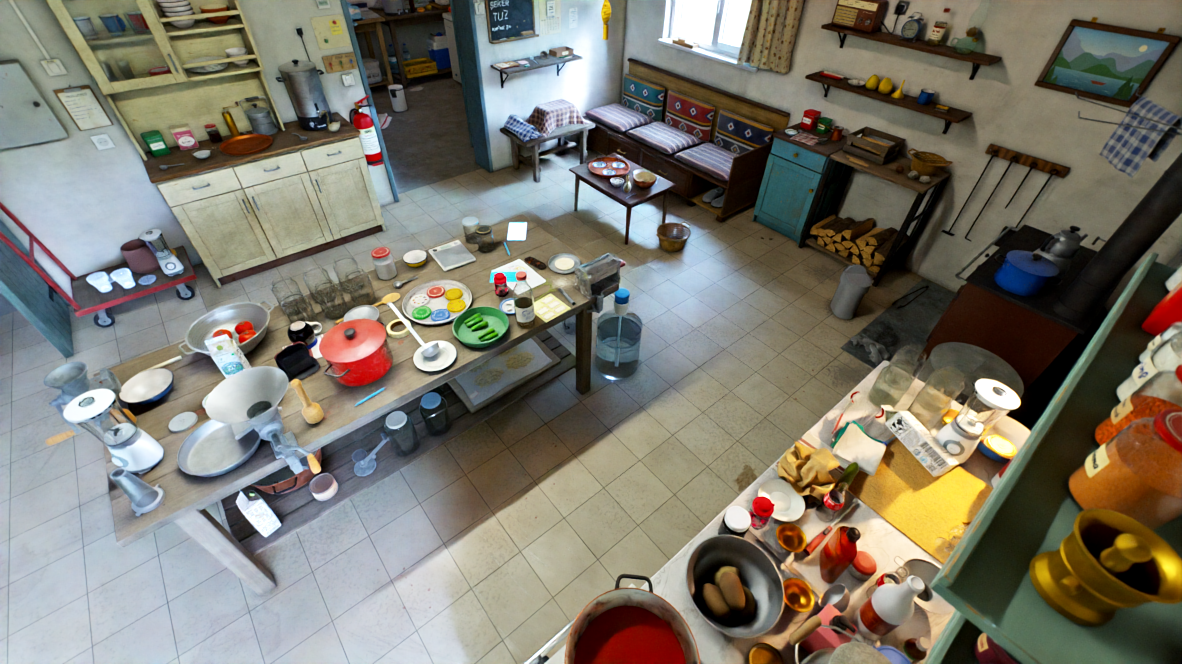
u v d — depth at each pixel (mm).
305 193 3608
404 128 5818
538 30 4574
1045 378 3141
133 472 1626
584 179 4151
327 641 1997
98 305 3138
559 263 2552
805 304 3627
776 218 4246
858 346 3299
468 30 4232
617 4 4964
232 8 3107
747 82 4366
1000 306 2540
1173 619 603
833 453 1680
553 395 2949
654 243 4167
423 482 2517
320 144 3511
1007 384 2267
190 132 3269
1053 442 788
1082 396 860
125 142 3182
